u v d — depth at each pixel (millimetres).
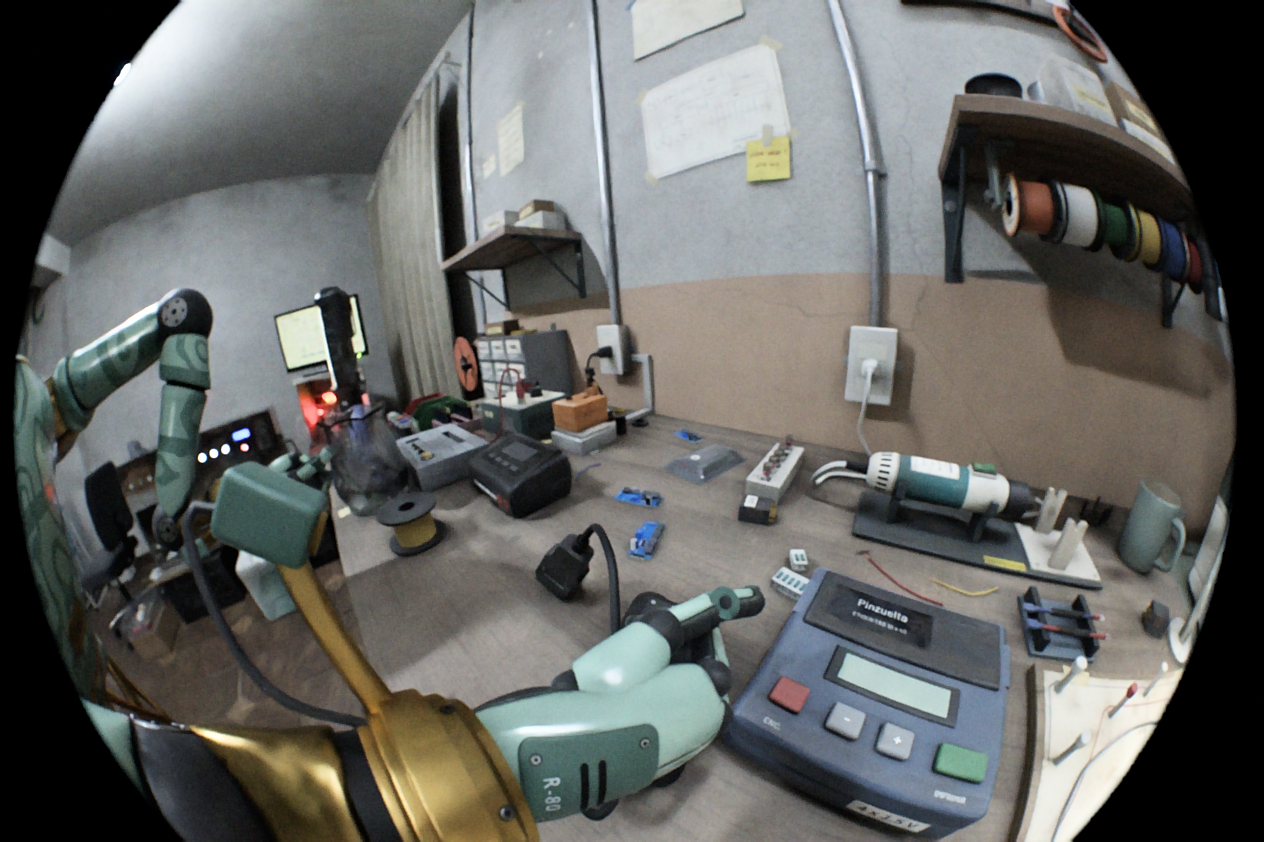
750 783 122
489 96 842
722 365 635
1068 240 140
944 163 246
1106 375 189
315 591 55
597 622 250
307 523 56
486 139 916
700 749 82
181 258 1042
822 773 95
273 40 398
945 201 299
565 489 445
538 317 985
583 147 679
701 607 117
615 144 622
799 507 374
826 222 429
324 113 1077
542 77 677
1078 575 140
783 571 269
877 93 294
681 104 496
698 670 95
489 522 397
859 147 351
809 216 443
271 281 1658
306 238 1778
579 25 542
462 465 512
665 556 323
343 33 604
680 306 657
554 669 209
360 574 297
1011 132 130
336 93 970
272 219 1529
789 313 519
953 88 214
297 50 544
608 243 705
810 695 130
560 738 67
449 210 1214
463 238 1184
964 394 363
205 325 190
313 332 1449
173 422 159
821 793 98
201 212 1060
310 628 52
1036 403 285
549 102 694
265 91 653
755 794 115
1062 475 264
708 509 394
